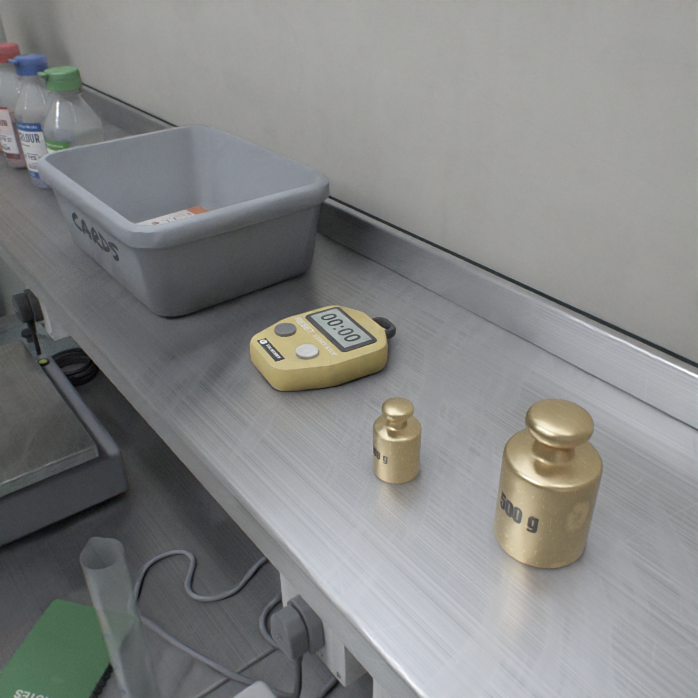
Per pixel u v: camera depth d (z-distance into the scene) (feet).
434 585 0.942
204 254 1.486
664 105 1.150
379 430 1.078
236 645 2.437
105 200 1.907
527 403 1.275
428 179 1.645
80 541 2.839
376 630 0.886
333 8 1.705
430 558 0.981
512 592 0.931
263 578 2.675
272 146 2.131
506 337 1.464
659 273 1.259
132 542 2.832
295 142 2.027
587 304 1.406
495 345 1.439
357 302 1.597
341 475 1.123
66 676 2.312
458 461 1.147
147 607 2.572
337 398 1.294
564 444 0.873
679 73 1.114
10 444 2.783
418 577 0.954
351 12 1.660
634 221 1.263
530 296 1.405
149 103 2.724
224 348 1.441
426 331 1.488
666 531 1.017
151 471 3.180
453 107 1.510
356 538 1.013
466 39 1.422
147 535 2.862
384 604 0.918
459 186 1.574
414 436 1.068
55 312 1.661
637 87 1.176
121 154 1.892
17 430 2.855
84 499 2.882
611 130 1.239
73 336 1.597
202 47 2.262
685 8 1.075
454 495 1.082
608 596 0.924
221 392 1.314
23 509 2.730
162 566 2.729
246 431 1.218
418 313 1.552
